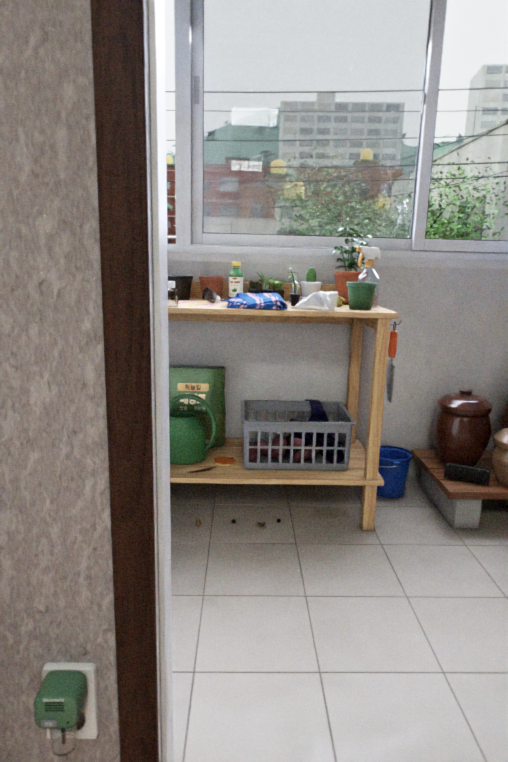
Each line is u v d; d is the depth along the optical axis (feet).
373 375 6.071
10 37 1.861
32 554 2.306
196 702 3.899
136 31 1.847
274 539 6.211
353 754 3.518
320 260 7.255
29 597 2.352
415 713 3.853
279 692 4.009
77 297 2.067
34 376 2.132
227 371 7.566
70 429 2.185
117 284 2.037
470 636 4.670
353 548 6.061
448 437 7.017
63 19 1.853
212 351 7.496
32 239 2.014
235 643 4.509
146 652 2.404
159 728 2.557
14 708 2.479
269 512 6.875
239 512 6.854
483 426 6.927
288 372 7.593
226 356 7.517
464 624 4.824
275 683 4.093
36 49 1.872
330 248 7.319
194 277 7.261
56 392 2.149
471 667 4.309
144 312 2.064
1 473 2.220
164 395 2.329
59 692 2.254
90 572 2.333
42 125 1.927
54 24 1.856
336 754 3.515
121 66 1.870
